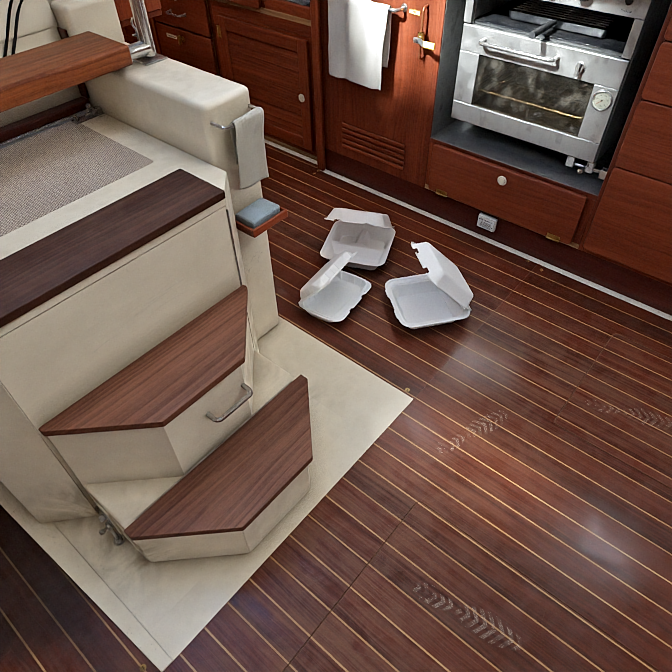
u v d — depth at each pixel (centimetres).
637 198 156.0
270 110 240.4
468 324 170.6
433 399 151.0
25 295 89.7
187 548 116.9
